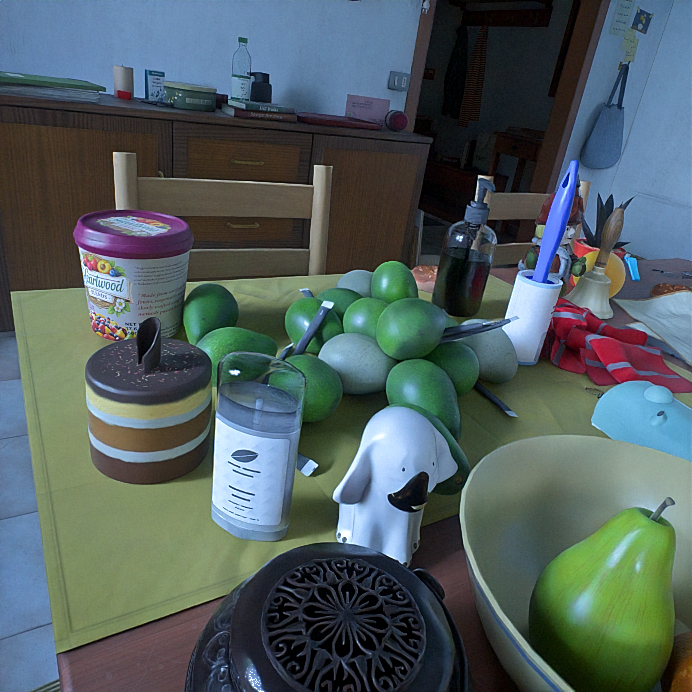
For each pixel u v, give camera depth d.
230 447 0.332
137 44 2.011
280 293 0.758
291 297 0.750
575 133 3.313
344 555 0.254
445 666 0.213
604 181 3.637
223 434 0.333
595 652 0.259
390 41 2.485
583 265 0.801
